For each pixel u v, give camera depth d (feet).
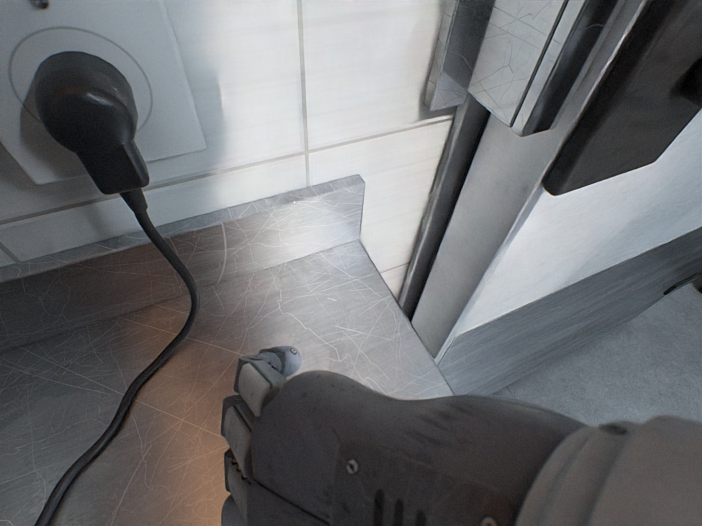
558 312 2.167
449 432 0.266
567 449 0.221
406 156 1.070
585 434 0.234
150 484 0.760
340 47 0.748
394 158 1.055
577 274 1.719
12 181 0.671
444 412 0.280
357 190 1.010
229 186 0.883
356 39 0.750
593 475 0.190
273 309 1.017
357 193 1.019
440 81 0.868
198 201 0.877
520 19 0.682
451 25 0.773
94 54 0.506
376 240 1.329
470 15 0.773
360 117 0.898
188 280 0.794
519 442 0.245
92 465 0.773
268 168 0.893
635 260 2.015
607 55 0.669
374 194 1.135
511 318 1.781
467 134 1.054
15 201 0.699
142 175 0.562
